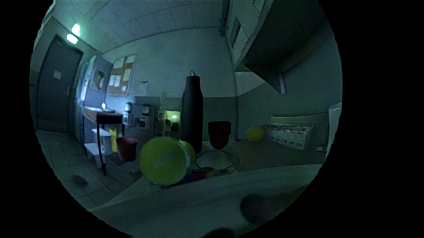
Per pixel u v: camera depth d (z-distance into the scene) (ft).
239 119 2.716
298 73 0.557
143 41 4.854
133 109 3.625
